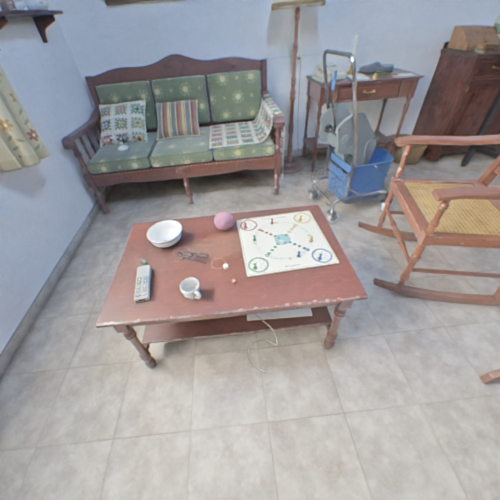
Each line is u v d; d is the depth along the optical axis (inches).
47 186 64.30
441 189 37.14
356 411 39.31
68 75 77.77
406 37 84.60
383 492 32.53
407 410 38.93
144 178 78.76
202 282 38.02
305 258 39.93
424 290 52.04
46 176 64.29
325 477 33.98
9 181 53.29
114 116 81.83
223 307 34.54
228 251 42.57
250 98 87.15
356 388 41.70
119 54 81.62
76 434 39.50
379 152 72.14
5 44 55.20
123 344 50.26
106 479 35.31
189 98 85.75
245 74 83.36
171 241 42.14
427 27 83.17
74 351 49.80
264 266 39.27
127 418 40.69
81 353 49.40
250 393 42.27
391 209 76.92
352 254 64.17
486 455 34.32
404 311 51.43
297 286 36.30
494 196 34.93
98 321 34.15
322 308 46.52
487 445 35.12
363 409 39.44
